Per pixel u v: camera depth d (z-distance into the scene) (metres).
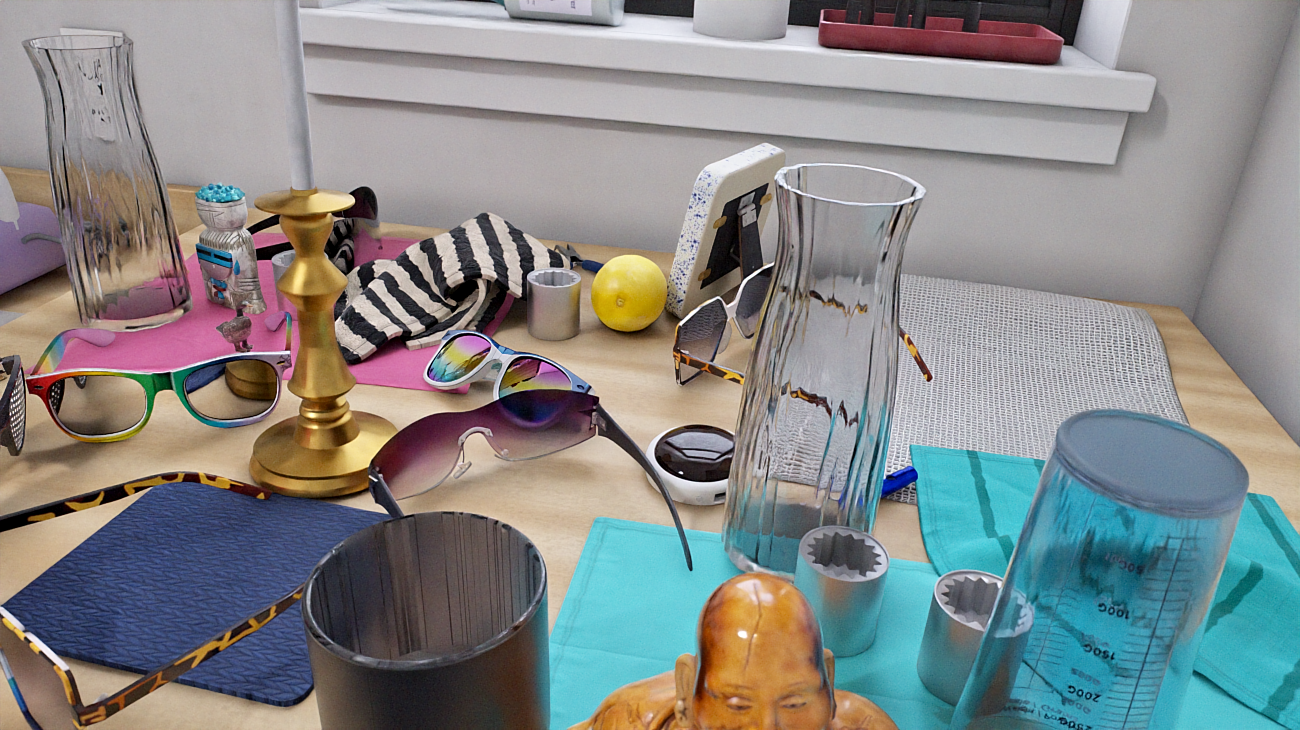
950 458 0.600
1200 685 0.436
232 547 0.484
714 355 0.703
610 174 0.931
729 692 0.320
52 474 0.539
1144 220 0.866
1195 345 0.791
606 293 0.719
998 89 0.810
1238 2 0.779
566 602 0.464
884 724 0.365
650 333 0.755
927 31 0.818
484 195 0.963
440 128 0.939
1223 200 0.848
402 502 0.533
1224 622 0.471
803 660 0.321
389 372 0.670
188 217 1.006
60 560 0.468
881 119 0.853
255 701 0.400
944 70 0.811
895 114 0.849
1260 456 0.630
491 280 0.728
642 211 0.942
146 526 0.496
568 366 0.695
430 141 0.947
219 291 0.749
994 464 0.597
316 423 0.542
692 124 0.883
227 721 0.390
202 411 0.582
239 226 0.732
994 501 0.560
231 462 0.560
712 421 0.633
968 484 0.575
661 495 0.552
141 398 0.566
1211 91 0.811
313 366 0.527
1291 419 0.707
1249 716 0.421
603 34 0.847
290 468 0.528
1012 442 0.626
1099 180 0.858
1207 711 0.422
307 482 0.526
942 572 0.497
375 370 0.672
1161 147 0.837
